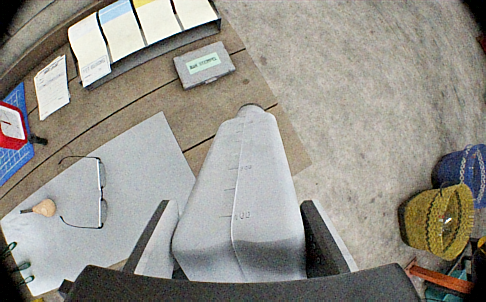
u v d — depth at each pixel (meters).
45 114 0.431
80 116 0.450
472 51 1.964
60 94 0.443
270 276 0.097
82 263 0.404
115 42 0.421
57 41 0.432
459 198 1.142
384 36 1.635
